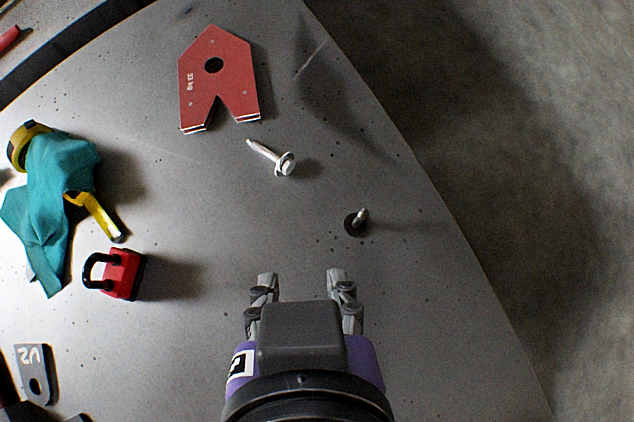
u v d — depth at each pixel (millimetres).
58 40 563
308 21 506
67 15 518
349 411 118
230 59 477
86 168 422
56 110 484
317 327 141
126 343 428
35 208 410
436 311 437
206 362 426
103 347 426
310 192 462
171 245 450
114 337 429
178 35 503
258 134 475
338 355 129
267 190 462
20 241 448
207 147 472
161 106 482
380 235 453
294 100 483
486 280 444
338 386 124
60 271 433
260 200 460
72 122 480
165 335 431
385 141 474
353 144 473
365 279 444
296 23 505
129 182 464
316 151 471
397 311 438
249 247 450
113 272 385
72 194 418
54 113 483
